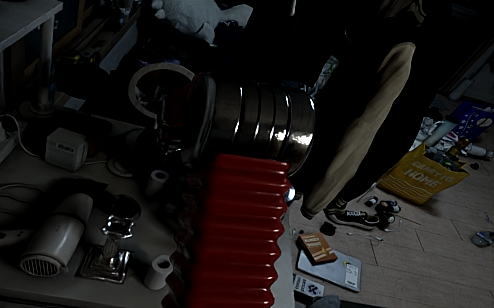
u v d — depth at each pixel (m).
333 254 1.969
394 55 0.975
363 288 1.914
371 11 4.305
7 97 1.093
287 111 0.352
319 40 1.116
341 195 1.322
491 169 3.388
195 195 0.343
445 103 4.355
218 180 0.337
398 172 2.509
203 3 2.720
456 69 4.367
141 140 0.840
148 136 0.847
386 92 1.016
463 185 3.021
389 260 2.123
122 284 0.790
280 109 0.350
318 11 1.072
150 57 2.430
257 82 0.368
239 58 1.288
